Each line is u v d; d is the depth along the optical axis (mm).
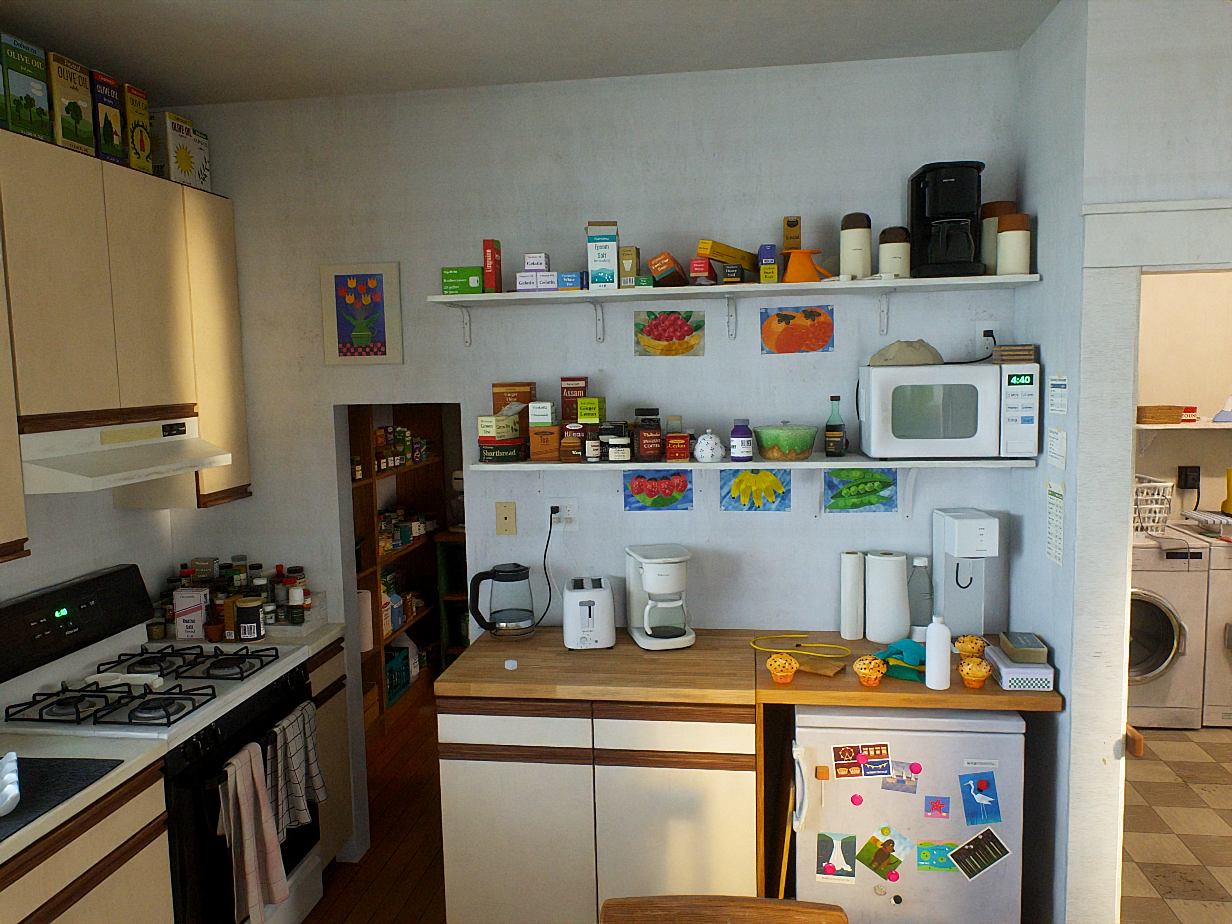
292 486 3379
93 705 2630
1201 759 4216
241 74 2956
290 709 2975
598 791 2714
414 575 5695
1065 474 2493
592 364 3179
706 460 2878
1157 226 2309
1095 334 2357
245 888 2621
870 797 2579
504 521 3274
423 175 3193
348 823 3439
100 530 3093
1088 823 2485
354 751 3479
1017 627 2960
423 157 3187
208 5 2396
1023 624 2894
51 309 2436
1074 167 2405
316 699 3017
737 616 3198
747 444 2852
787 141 3014
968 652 2771
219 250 3208
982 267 2730
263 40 2658
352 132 3213
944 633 2547
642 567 2995
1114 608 2419
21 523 2330
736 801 2659
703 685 2649
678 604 2983
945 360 3016
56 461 2419
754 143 3029
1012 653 2594
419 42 2703
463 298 2912
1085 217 2331
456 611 5542
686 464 2867
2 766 2142
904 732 2550
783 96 3002
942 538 2952
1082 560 2418
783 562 3157
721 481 3156
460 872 2803
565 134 3112
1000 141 2925
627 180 3099
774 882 2889
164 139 3020
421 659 5309
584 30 2637
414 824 3782
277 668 2904
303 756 2881
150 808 2314
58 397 2458
